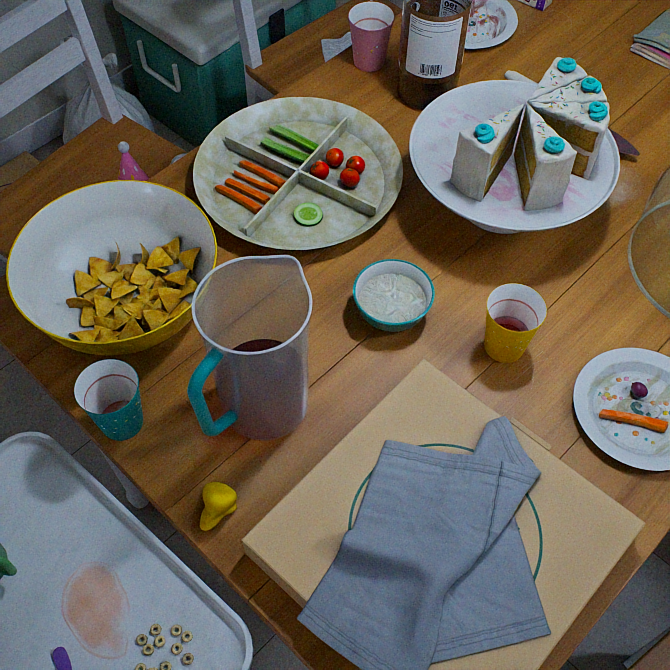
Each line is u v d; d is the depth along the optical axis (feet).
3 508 3.439
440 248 4.073
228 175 4.317
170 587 3.263
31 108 7.573
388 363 3.710
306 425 3.540
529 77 4.765
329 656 3.026
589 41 4.945
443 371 3.689
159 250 3.921
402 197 4.256
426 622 2.889
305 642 3.052
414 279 3.850
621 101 4.658
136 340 3.417
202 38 6.811
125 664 3.106
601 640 5.436
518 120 3.750
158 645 3.130
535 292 3.555
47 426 6.273
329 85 4.721
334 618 2.945
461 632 2.920
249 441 3.497
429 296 3.755
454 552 3.000
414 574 2.966
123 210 3.963
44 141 7.875
